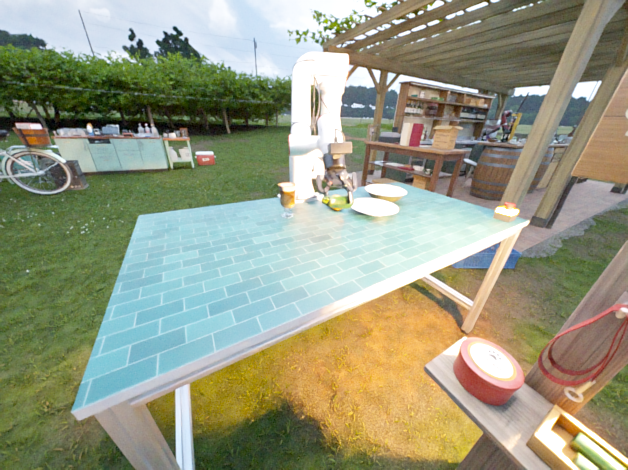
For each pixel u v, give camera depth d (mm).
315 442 910
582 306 443
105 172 4749
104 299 1562
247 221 935
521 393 531
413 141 3547
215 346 417
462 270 2042
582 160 400
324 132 740
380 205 1129
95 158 4536
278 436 922
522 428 468
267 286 574
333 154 673
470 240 859
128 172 4936
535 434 428
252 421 964
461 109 5678
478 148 6031
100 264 1922
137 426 396
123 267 621
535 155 2073
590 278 2027
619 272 395
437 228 949
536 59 4344
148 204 3254
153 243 744
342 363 1204
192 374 418
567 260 2287
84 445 873
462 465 767
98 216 2813
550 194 2922
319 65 920
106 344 412
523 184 2187
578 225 3188
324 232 871
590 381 428
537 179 4573
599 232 2976
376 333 1398
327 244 785
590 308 434
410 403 1052
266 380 1106
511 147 3748
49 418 945
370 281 609
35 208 2962
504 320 1536
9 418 940
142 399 379
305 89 898
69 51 6719
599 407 1069
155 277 588
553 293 1816
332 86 958
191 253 699
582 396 445
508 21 2967
